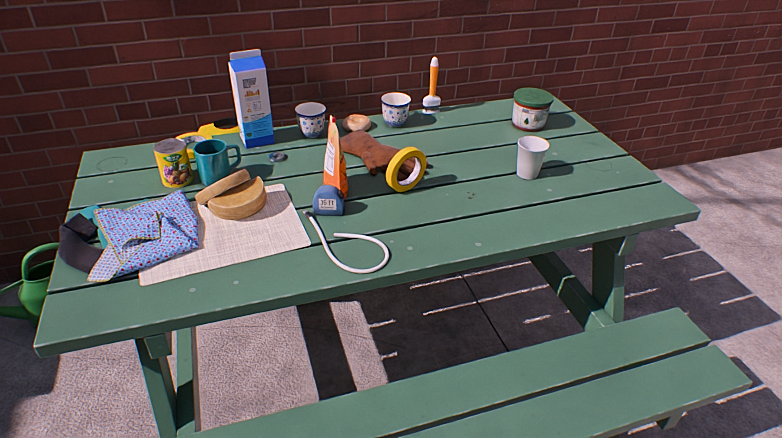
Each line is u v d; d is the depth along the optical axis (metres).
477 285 2.134
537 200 1.355
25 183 1.871
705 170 2.886
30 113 1.743
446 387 1.246
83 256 1.131
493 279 2.164
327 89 2.023
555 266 1.644
